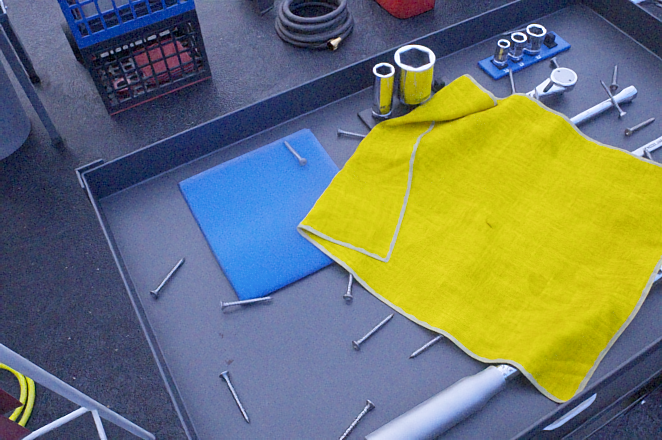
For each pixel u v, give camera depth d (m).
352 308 0.549
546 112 0.674
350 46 2.035
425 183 0.632
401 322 0.539
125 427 1.039
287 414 0.491
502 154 0.656
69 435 1.261
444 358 0.516
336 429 0.482
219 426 0.487
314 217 0.584
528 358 0.487
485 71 0.740
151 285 0.570
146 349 1.380
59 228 1.602
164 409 1.292
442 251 0.580
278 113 0.684
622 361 0.508
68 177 1.713
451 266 0.564
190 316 0.549
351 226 0.588
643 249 0.574
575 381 0.497
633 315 0.511
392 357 0.519
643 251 0.570
